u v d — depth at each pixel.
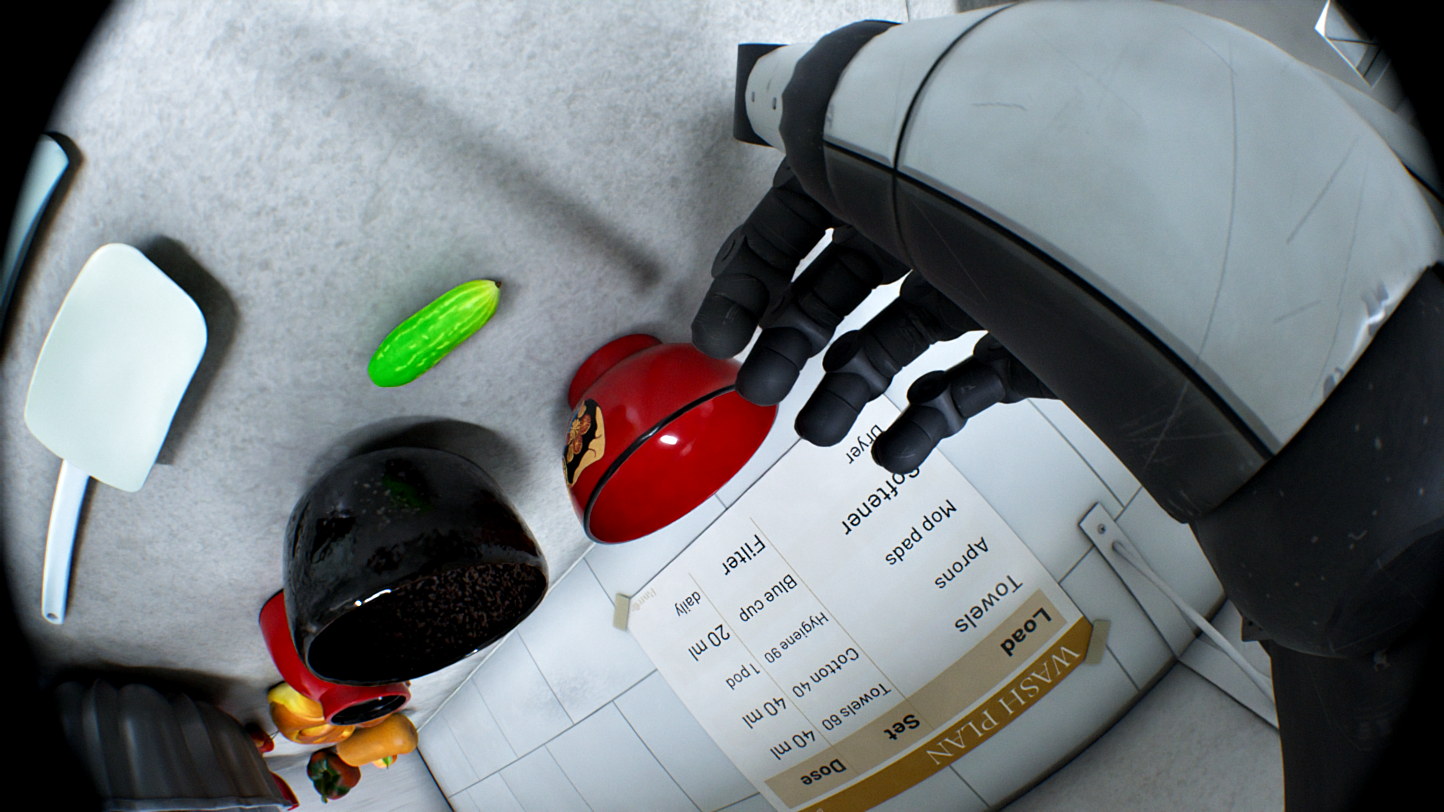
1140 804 0.108
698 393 0.169
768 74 0.063
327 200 0.078
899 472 0.138
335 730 0.195
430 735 0.479
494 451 0.210
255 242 0.067
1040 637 0.234
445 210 0.110
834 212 0.057
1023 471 0.262
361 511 0.105
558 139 0.119
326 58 0.051
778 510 0.326
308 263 0.085
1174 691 0.159
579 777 0.360
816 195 0.055
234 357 0.078
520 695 0.406
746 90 0.075
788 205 0.115
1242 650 0.121
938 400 0.135
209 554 0.095
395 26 0.058
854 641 0.286
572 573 0.397
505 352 0.172
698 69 0.128
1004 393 0.129
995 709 0.235
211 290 0.061
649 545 0.367
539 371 0.194
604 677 0.365
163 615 0.073
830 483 0.314
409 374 0.123
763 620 0.315
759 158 0.182
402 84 0.072
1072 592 0.232
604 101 0.118
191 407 0.069
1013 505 0.261
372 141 0.078
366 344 0.119
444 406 0.166
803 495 0.321
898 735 0.259
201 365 0.068
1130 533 0.220
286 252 0.077
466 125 0.095
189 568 0.086
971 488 0.274
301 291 0.088
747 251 0.125
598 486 0.163
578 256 0.162
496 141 0.105
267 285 0.077
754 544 0.329
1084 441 0.246
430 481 0.129
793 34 0.134
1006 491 0.265
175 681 0.082
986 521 0.266
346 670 0.119
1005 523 0.261
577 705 0.373
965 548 0.269
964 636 0.257
